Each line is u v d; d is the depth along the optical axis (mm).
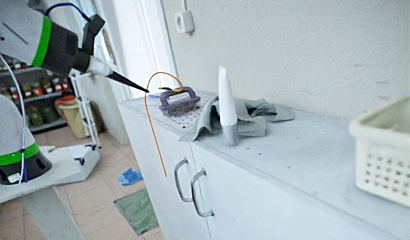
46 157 1018
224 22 866
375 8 508
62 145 3519
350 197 382
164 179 998
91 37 618
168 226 1296
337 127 600
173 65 1259
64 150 1059
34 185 825
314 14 609
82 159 2534
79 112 3439
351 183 411
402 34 490
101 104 3319
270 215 483
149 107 991
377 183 380
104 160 2908
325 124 625
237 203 573
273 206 462
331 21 584
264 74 812
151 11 1897
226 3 825
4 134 789
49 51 552
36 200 918
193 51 1089
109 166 2756
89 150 2741
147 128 908
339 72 615
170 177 920
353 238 341
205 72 1078
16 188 823
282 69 747
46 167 900
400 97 406
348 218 349
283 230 467
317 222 385
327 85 653
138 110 983
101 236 1798
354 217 352
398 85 527
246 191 520
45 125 4102
